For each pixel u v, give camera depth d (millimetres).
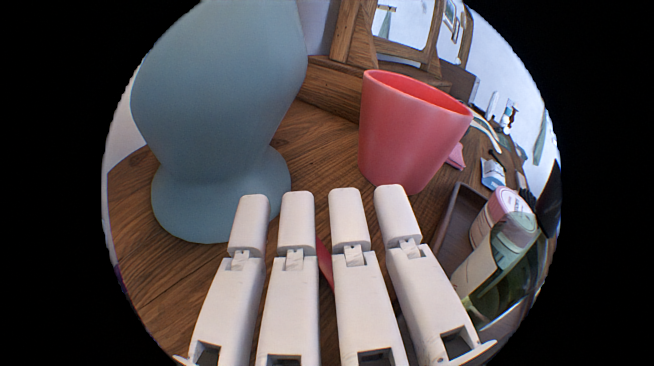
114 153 166
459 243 172
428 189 233
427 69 627
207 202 131
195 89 72
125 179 153
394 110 156
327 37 389
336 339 106
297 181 202
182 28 54
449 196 211
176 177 121
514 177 340
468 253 164
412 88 224
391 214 86
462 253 163
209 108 81
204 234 128
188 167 110
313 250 81
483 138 468
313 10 312
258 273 72
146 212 137
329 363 94
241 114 95
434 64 606
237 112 92
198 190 129
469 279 99
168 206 126
